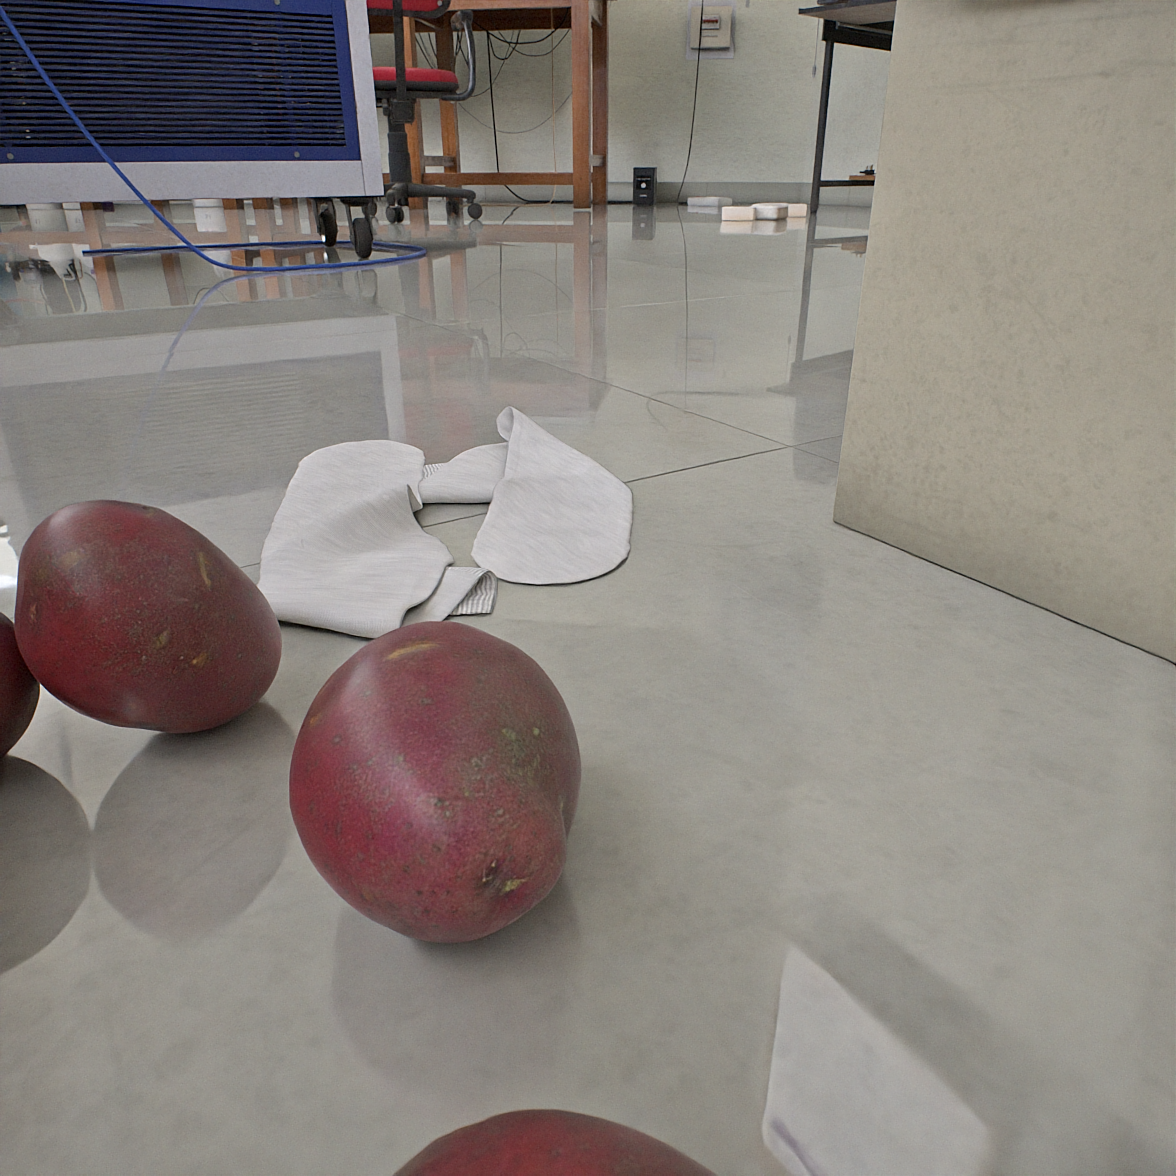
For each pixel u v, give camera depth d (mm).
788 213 3301
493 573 397
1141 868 240
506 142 4590
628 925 223
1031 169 338
